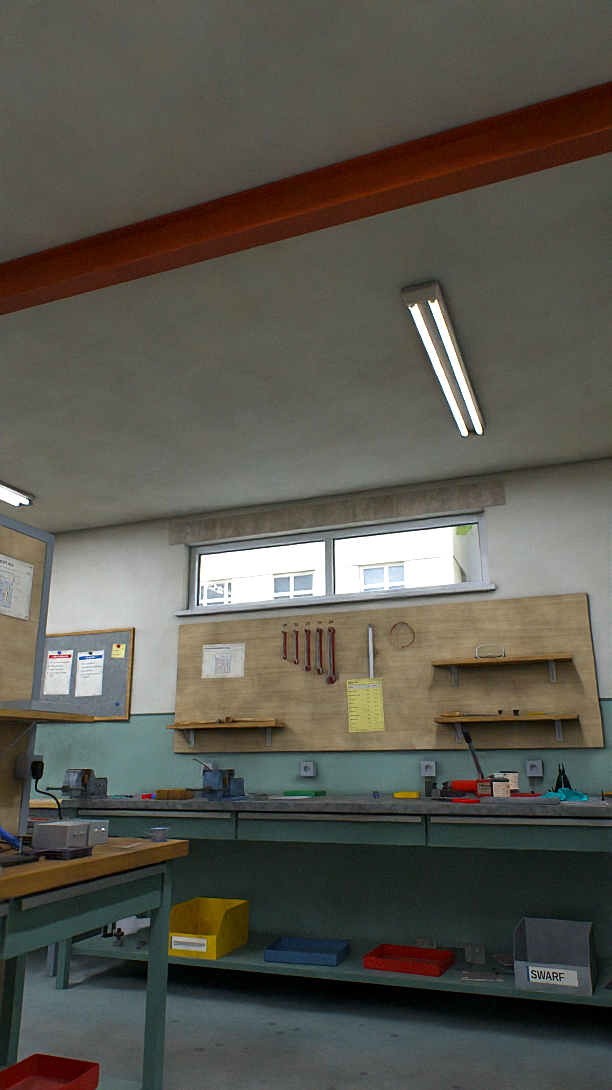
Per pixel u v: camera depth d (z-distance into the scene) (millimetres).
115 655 4859
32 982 3752
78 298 2625
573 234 2325
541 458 4071
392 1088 2514
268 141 1965
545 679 3856
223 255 2197
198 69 1758
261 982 3719
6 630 2575
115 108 1861
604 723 3721
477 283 2562
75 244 2336
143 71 1762
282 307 2688
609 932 3476
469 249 2390
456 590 4133
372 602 4334
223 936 3562
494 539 4174
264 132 1936
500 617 4024
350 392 3318
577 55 1731
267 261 2439
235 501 4709
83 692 4871
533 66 1758
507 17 1641
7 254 2394
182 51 1713
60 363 3054
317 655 4317
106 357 3012
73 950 3718
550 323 2802
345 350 2975
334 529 4641
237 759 4373
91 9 1615
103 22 1644
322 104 1855
